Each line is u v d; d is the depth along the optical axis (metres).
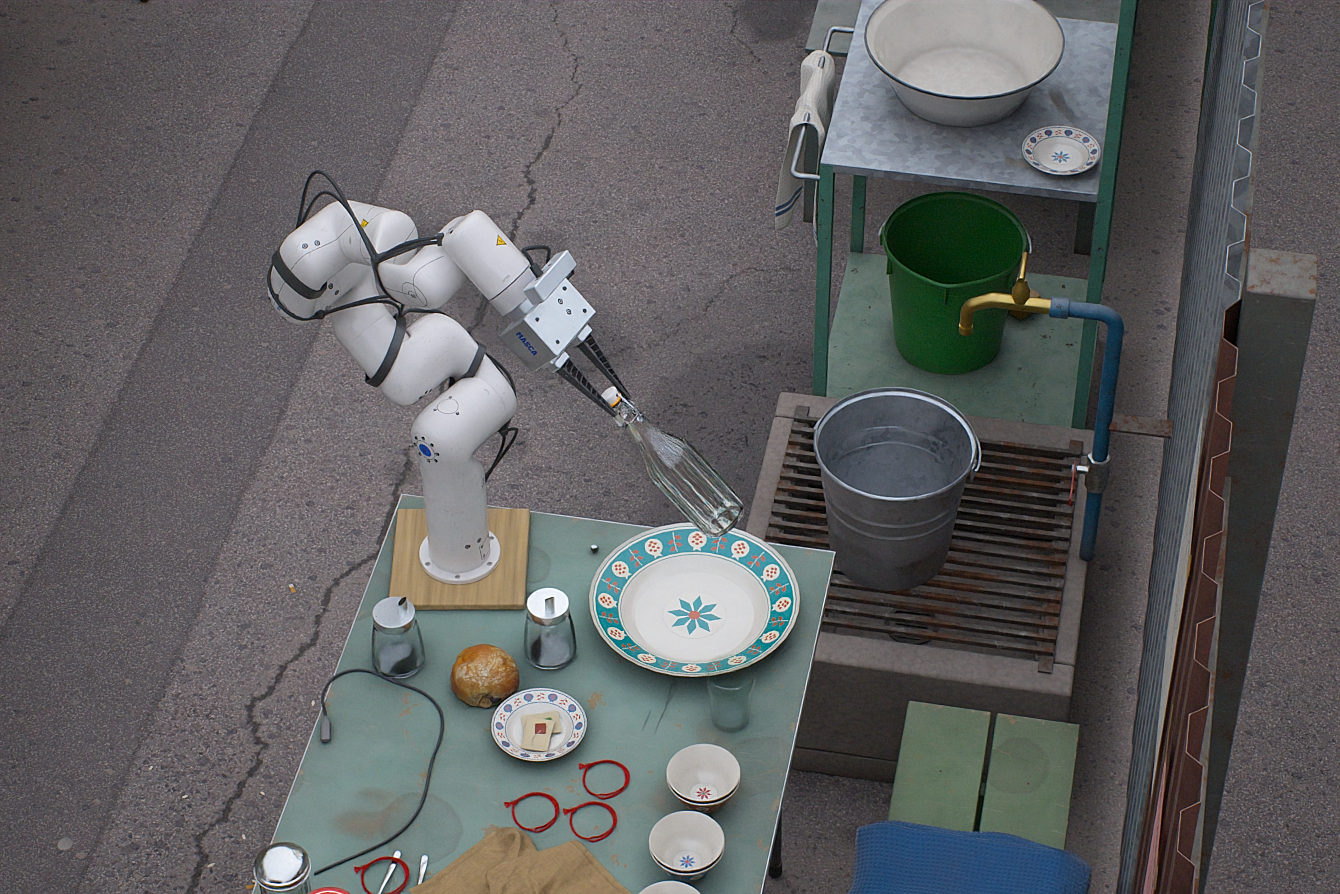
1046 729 4.680
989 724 4.691
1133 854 4.155
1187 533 3.484
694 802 4.096
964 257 5.740
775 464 5.307
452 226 3.949
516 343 3.901
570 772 4.207
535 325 3.873
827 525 5.528
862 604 5.378
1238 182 3.542
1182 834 2.836
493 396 4.325
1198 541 3.232
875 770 5.126
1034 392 5.629
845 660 4.957
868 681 4.972
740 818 4.143
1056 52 5.230
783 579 4.432
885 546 4.961
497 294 3.886
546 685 4.330
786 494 5.244
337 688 4.328
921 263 5.741
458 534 4.410
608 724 4.273
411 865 4.086
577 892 4.047
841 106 5.291
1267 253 3.344
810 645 4.384
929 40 5.393
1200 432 3.482
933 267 5.757
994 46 5.387
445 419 4.275
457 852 4.102
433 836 4.123
